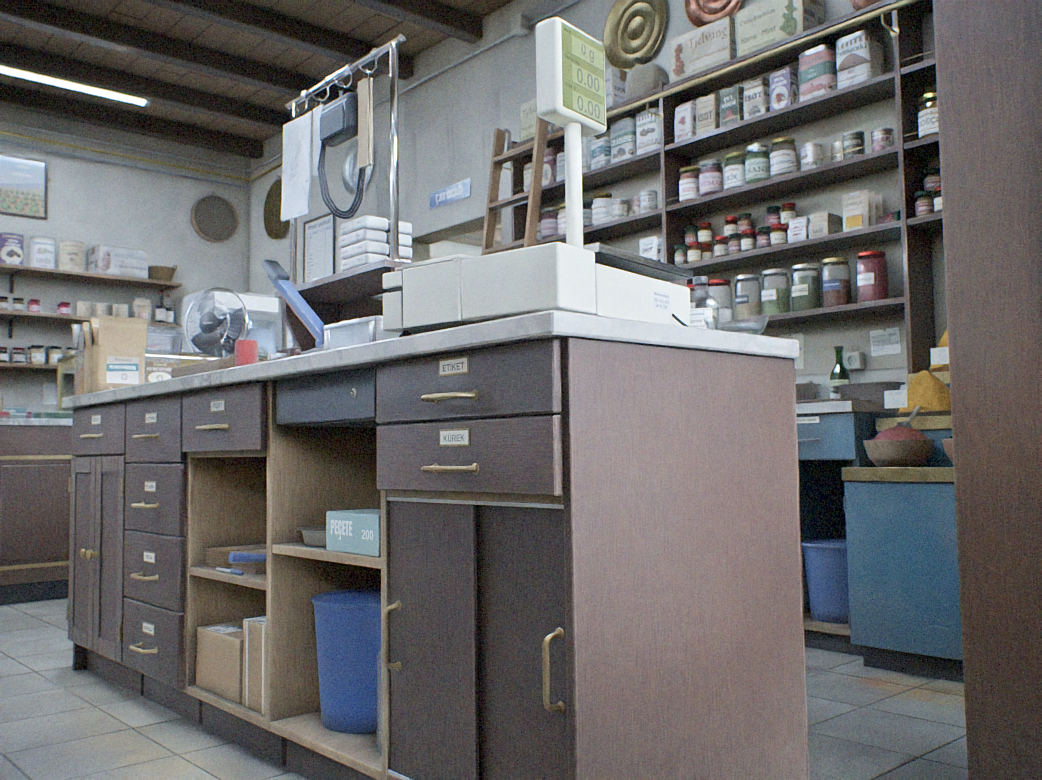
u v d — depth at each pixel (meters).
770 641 1.708
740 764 1.628
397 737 1.724
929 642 2.813
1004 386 1.757
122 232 7.260
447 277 1.604
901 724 2.373
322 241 7.012
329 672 2.007
